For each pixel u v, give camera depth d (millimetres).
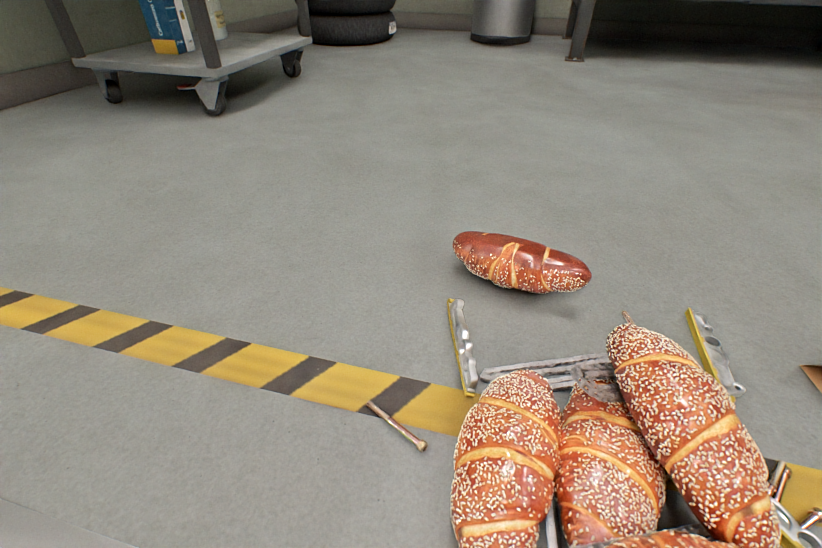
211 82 992
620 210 679
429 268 550
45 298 496
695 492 254
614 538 257
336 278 532
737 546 238
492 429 299
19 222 635
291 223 639
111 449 348
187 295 504
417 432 362
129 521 304
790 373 416
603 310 488
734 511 243
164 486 324
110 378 405
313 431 362
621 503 263
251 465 338
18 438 355
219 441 354
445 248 588
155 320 469
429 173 787
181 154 852
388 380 405
